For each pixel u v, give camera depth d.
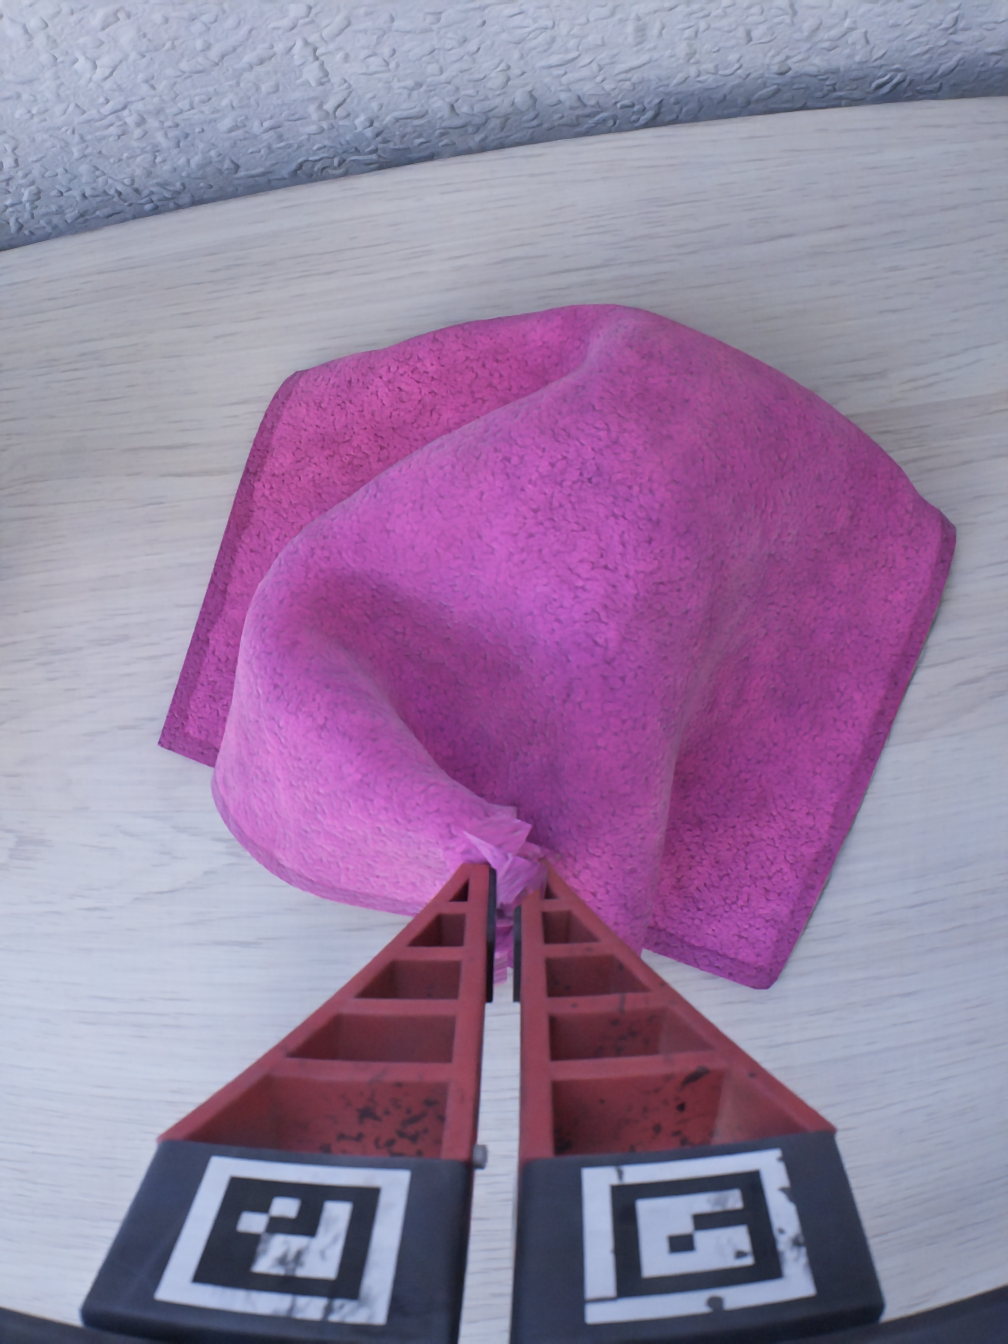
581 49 0.220
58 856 0.225
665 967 0.182
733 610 0.169
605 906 0.158
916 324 0.194
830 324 0.200
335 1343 0.053
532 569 0.162
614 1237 0.059
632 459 0.162
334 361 0.223
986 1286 0.132
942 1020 0.159
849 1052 0.164
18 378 0.255
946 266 0.194
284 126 0.251
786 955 0.173
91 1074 0.210
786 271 0.205
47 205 0.281
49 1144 0.209
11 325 0.260
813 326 0.201
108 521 0.239
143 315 0.248
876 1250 0.147
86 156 0.257
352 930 0.202
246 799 0.177
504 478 0.167
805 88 0.233
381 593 0.178
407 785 0.146
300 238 0.240
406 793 0.145
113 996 0.213
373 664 0.181
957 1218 0.142
